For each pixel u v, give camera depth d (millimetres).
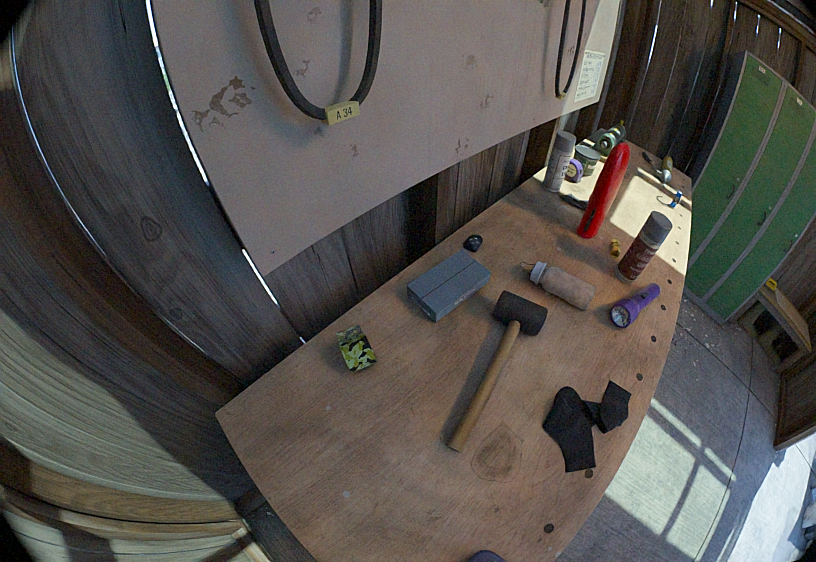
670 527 702
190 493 635
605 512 871
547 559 284
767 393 982
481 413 445
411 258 851
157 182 266
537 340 548
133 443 385
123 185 228
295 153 306
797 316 882
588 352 524
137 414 379
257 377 634
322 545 313
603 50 755
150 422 415
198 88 179
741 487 648
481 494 373
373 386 498
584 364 508
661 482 893
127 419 359
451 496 374
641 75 1377
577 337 547
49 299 176
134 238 274
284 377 503
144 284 315
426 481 392
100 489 290
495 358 494
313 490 375
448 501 369
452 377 507
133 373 348
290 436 433
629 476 963
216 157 237
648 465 975
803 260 816
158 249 313
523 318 526
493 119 550
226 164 250
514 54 458
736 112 732
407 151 439
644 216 816
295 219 363
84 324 241
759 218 899
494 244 717
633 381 473
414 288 591
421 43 318
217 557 578
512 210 805
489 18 355
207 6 129
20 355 126
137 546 297
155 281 329
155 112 214
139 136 214
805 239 754
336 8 214
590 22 569
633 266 588
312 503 360
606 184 588
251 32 178
